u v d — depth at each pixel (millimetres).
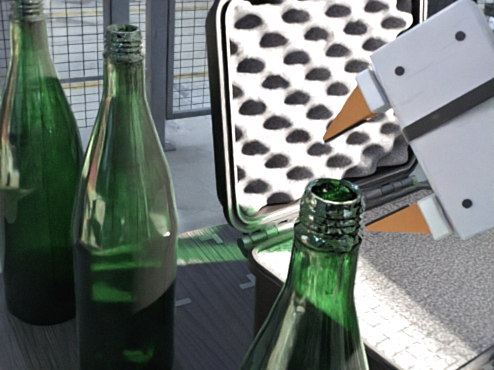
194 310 697
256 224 588
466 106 392
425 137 413
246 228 582
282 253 573
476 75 396
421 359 468
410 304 523
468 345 485
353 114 447
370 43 645
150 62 2371
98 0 4587
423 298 532
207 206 2196
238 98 548
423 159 415
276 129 587
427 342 484
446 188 410
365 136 657
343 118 451
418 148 416
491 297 540
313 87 599
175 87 3176
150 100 2436
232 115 540
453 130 405
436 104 408
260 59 554
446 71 403
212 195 2265
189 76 3333
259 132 579
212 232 835
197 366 625
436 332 495
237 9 528
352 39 619
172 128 2742
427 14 3150
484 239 621
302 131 606
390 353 471
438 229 423
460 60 399
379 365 461
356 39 622
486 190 400
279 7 556
